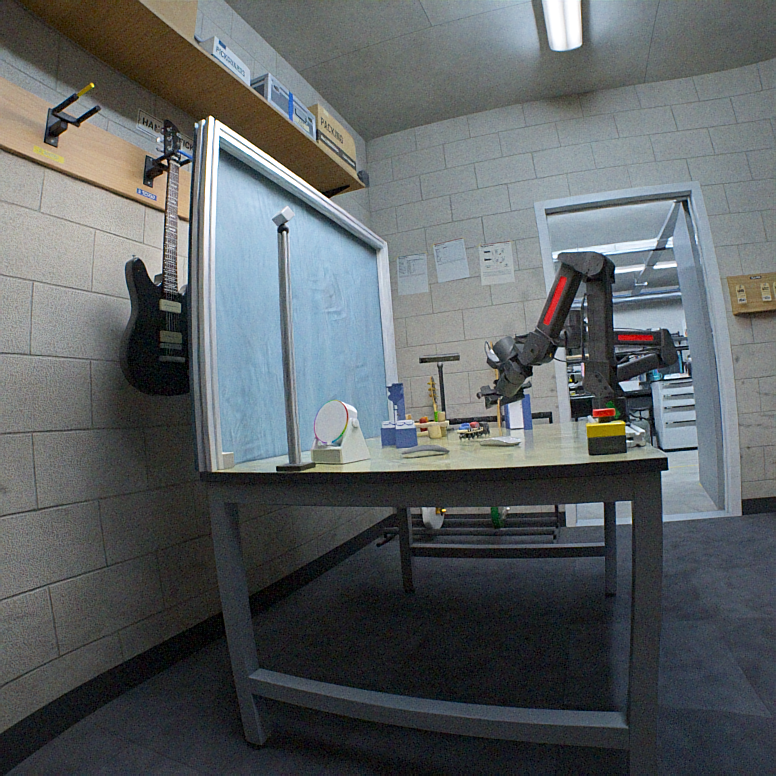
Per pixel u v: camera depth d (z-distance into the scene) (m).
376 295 2.094
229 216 1.194
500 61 2.525
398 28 2.216
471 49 2.414
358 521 2.754
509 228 3.003
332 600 1.960
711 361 2.648
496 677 1.242
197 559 1.566
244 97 1.632
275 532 2.013
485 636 1.518
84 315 1.247
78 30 1.144
